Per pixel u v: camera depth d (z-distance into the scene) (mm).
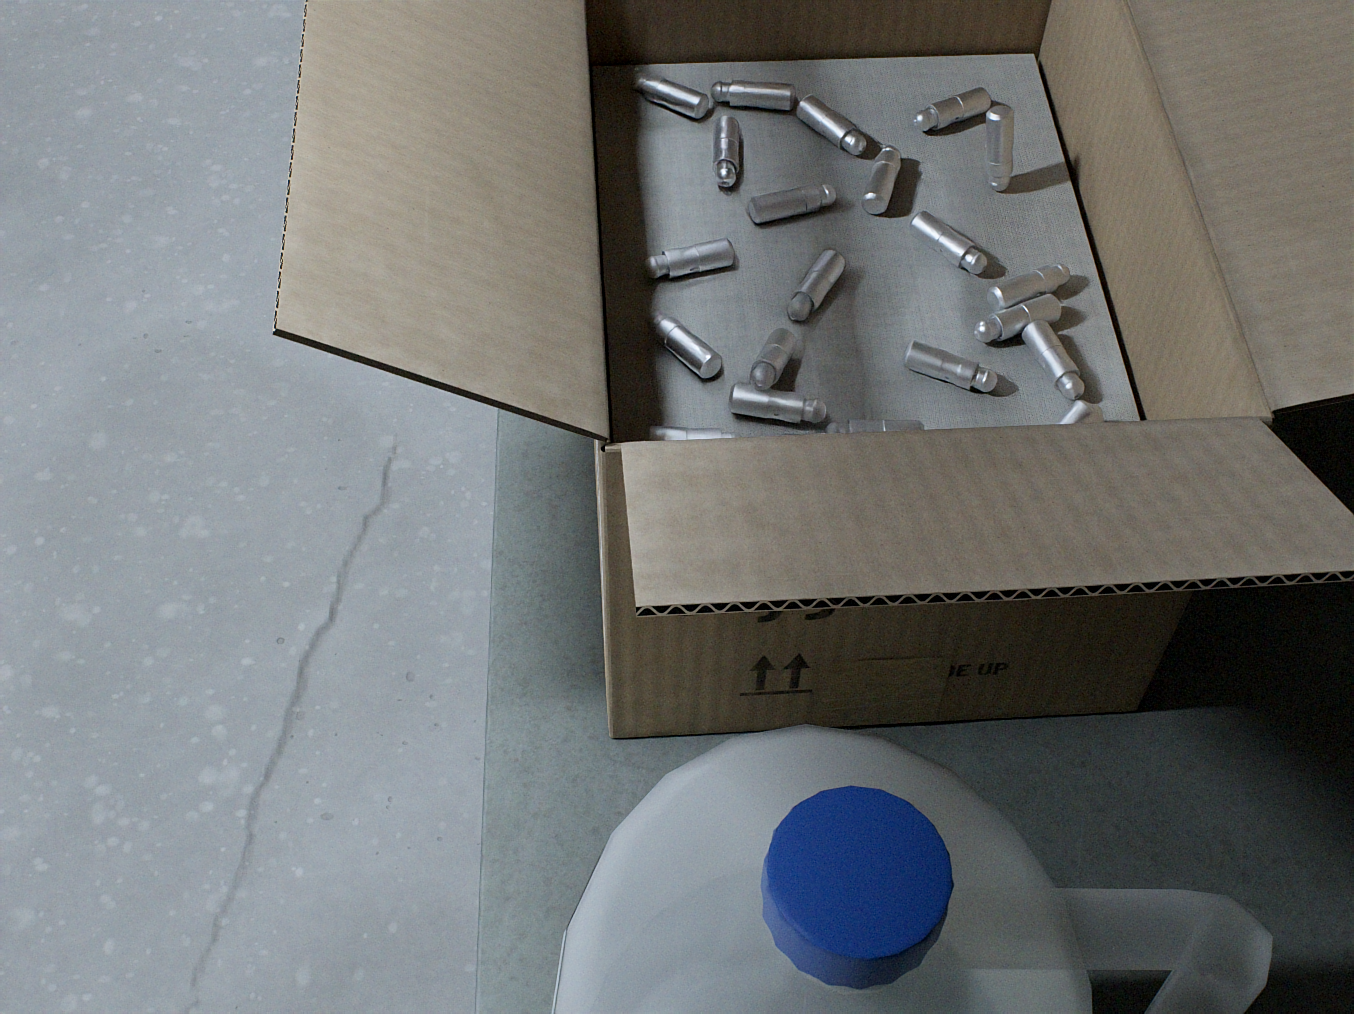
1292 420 799
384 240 524
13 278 1050
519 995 629
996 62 786
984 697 684
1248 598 740
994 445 530
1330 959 644
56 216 1082
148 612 910
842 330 686
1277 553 462
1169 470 512
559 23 640
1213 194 601
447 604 918
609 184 733
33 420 985
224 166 1112
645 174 737
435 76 581
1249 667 719
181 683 885
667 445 534
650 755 689
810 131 755
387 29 581
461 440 984
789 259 709
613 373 670
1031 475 510
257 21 1199
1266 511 486
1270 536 472
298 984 793
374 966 799
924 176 740
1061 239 719
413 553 937
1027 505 492
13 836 833
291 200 511
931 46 787
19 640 898
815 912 344
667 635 629
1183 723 703
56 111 1140
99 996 787
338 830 839
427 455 977
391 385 1007
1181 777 688
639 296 695
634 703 668
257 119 1139
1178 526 479
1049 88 780
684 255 693
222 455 973
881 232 719
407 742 868
